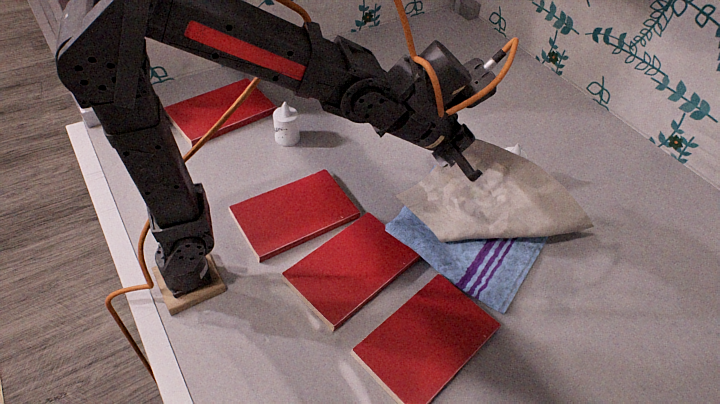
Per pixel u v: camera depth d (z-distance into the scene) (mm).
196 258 624
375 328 692
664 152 987
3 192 1768
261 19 457
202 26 422
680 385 670
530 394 647
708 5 831
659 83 949
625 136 1011
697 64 879
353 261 745
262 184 855
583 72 1083
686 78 903
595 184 913
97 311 1495
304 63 478
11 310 1479
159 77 1011
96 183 834
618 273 784
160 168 518
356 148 932
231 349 658
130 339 771
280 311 699
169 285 675
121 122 466
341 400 624
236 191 841
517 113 1037
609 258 803
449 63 536
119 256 744
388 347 659
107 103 447
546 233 771
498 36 1237
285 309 702
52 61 2288
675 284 778
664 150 989
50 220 1702
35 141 1944
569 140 991
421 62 526
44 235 1661
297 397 623
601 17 1001
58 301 1508
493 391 646
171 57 996
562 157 956
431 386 627
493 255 770
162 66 998
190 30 422
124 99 428
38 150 1914
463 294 721
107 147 887
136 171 513
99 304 1511
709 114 892
